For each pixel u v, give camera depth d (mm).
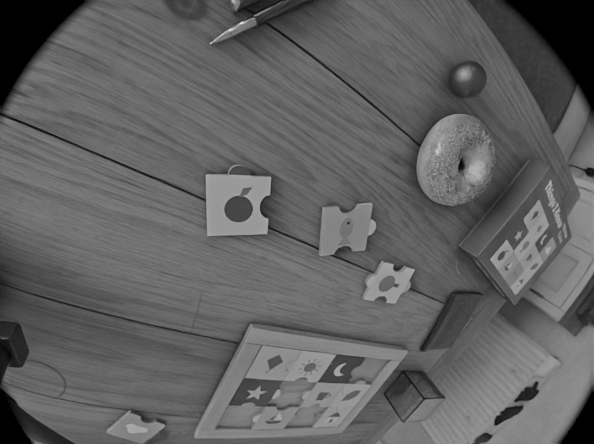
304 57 264
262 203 321
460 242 462
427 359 612
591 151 1270
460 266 493
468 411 1327
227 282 355
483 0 566
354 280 424
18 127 210
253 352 409
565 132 1410
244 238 334
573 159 1359
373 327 492
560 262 1048
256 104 271
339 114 301
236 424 493
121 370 365
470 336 632
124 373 369
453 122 314
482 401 1288
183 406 436
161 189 280
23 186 233
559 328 1209
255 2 222
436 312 535
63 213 258
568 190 510
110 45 209
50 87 206
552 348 1206
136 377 379
